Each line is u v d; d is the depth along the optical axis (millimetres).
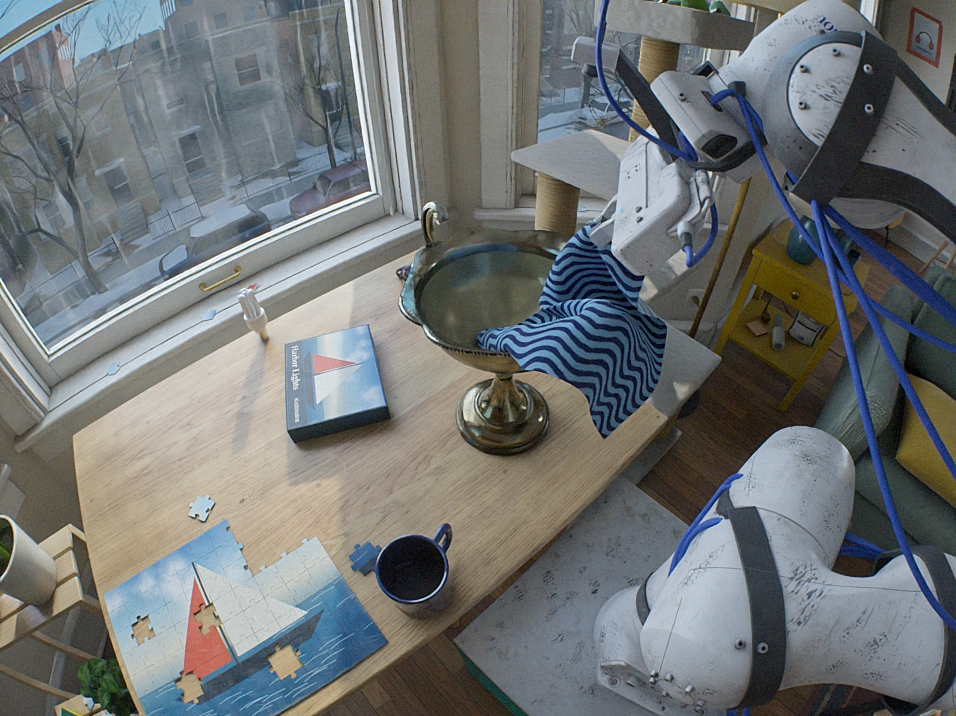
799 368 1498
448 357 808
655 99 309
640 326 495
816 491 257
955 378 954
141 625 445
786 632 193
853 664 169
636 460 1417
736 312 1557
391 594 472
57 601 496
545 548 1256
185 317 1056
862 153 155
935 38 1482
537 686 475
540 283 619
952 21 1228
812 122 169
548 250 594
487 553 551
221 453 661
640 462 1411
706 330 1680
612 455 652
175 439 677
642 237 315
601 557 601
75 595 515
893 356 167
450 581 477
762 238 1538
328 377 731
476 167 1319
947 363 974
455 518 589
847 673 171
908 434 862
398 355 815
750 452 1447
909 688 135
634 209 344
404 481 631
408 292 516
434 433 691
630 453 653
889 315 203
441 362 800
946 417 827
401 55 1004
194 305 1092
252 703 395
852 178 168
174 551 531
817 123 167
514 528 576
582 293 502
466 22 1008
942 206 133
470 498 610
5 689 440
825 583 201
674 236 305
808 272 1275
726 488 322
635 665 418
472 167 1320
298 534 568
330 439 684
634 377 438
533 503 602
